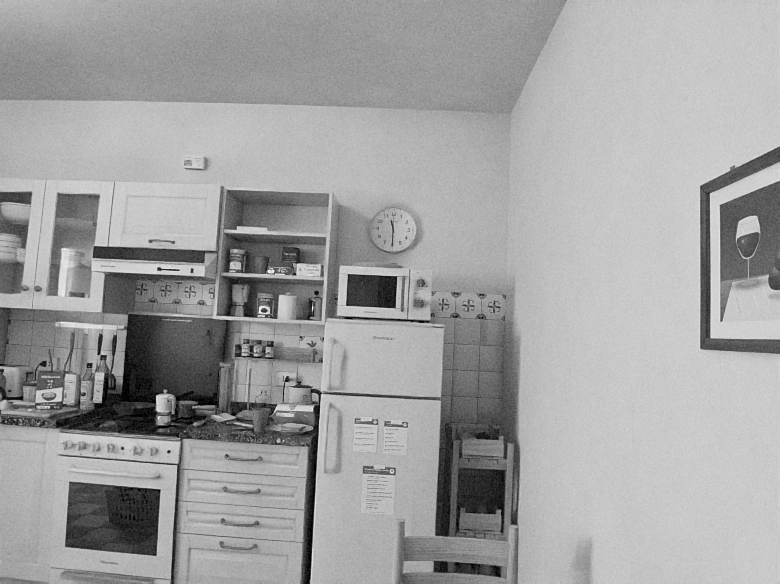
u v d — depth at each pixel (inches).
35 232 105.43
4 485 91.54
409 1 79.47
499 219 116.38
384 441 88.33
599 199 60.77
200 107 120.40
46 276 104.59
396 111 119.07
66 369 116.00
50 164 120.26
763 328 30.99
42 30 90.95
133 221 105.10
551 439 75.13
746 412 32.62
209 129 119.89
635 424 48.49
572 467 65.38
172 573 90.09
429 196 117.22
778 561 28.73
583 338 64.05
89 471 88.26
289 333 115.39
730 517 33.47
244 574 89.21
